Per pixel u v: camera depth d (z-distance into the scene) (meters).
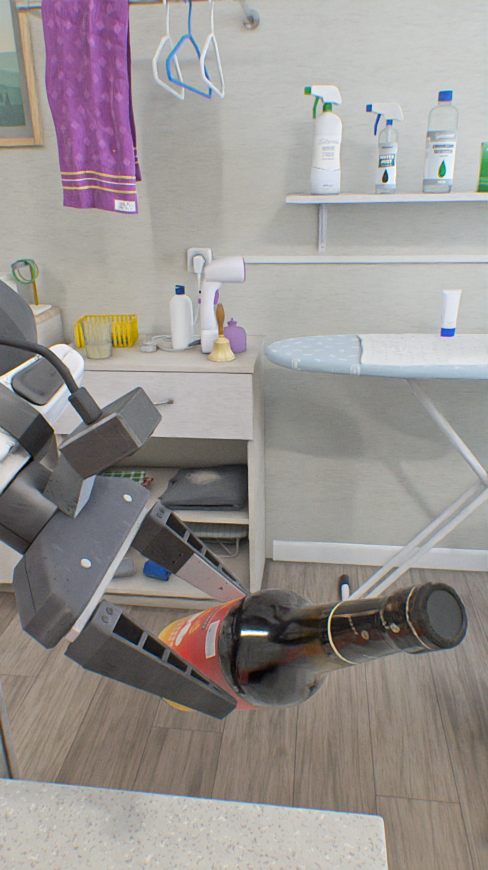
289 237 1.983
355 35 1.759
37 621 0.324
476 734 1.655
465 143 1.826
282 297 2.056
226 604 0.390
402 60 1.768
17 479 0.354
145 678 0.338
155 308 2.121
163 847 0.459
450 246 1.935
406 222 1.925
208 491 2.037
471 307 1.995
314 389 2.160
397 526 2.318
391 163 1.681
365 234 1.952
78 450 0.329
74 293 2.136
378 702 1.762
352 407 2.167
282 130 1.871
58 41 1.596
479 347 1.739
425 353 1.688
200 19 1.790
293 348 1.773
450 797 1.490
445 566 2.342
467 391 2.098
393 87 1.795
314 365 1.647
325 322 2.069
